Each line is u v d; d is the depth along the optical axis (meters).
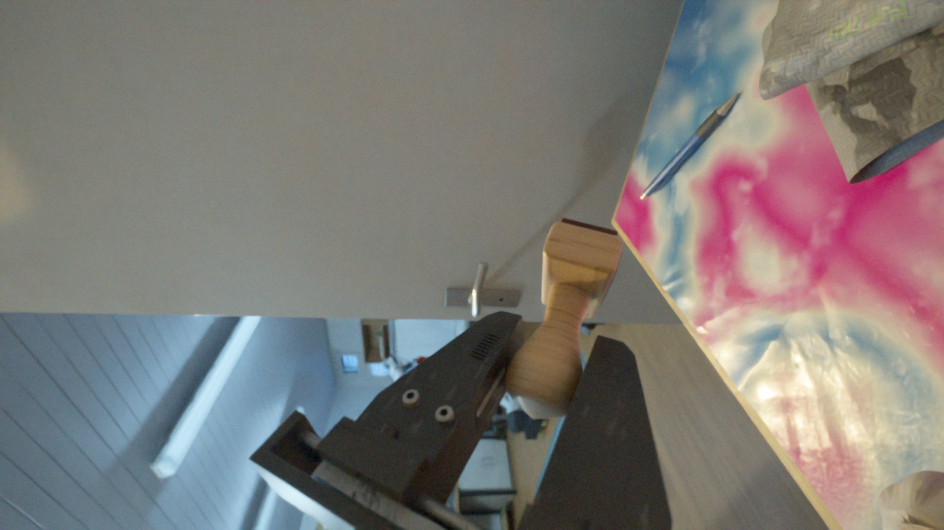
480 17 0.533
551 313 0.162
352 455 0.117
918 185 0.198
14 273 0.686
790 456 0.263
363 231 0.697
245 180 0.629
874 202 0.217
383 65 0.555
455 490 4.727
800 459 0.256
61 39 0.508
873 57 0.215
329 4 0.511
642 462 0.112
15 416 1.450
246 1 0.502
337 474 0.121
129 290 0.724
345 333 5.804
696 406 1.618
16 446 1.457
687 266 0.376
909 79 0.196
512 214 0.703
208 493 2.747
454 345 0.158
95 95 0.546
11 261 0.673
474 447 0.147
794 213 0.266
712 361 0.341
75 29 0.503
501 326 0.163
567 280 0.160
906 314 0.201
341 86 0.565
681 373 1.722
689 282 0.373
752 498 1.326
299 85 0.560
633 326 2.145
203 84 0.550
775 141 0.283
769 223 0.285
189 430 2.293
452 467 0.133
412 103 0.586
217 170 0.617
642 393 0.130
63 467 1.648
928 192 0.194
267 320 3.642
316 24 0.522
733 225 0.320
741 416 1.384
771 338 0.279
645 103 0.614
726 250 0.327
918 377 0.196
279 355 3.957
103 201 0.629
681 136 0.392
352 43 0.537
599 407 0.127
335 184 0.645
